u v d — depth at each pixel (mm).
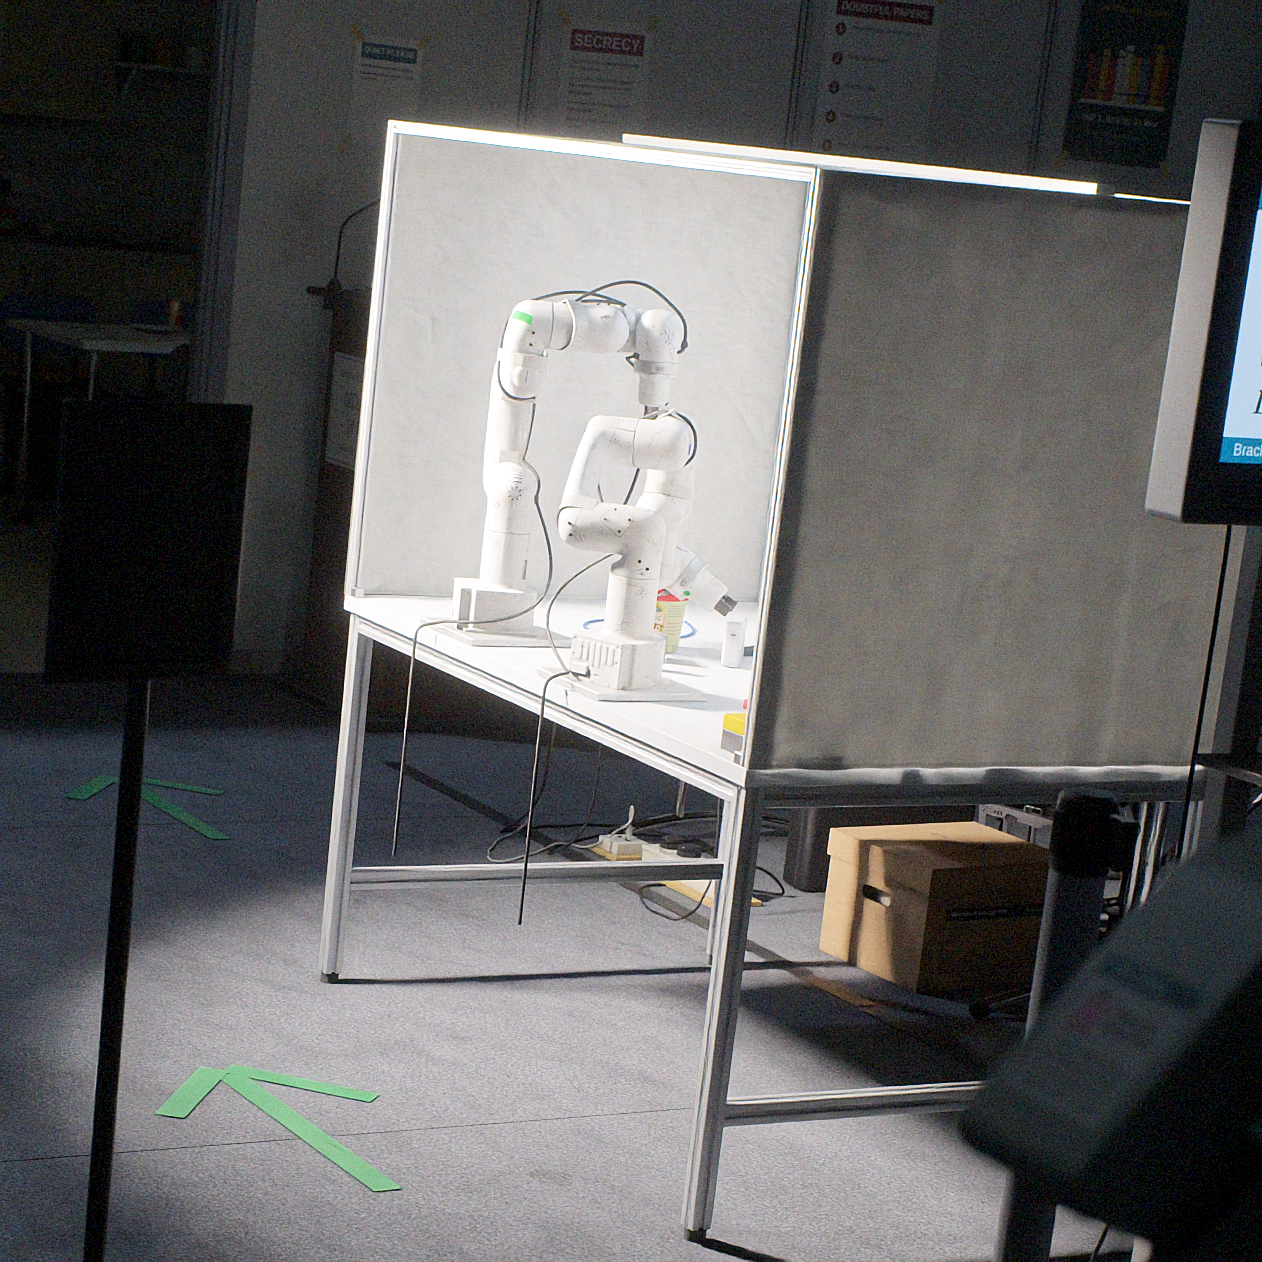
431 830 7125
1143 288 4567
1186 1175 1230
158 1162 4768
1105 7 9605
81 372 11922
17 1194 4574
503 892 6625
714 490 5980
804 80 9174
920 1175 5060
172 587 3239
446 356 5662
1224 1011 1222
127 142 13488
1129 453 4627
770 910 6697
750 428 5987
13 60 12844
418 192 5556
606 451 5050
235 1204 4622
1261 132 3842
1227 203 3856
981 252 4427
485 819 7290
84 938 5958
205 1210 4585
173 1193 4642
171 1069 5222
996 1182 5062
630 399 5853
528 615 5350
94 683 8447
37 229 13098
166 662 3246
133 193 13558
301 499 8741
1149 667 4746
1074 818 3397
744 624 5300
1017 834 7698
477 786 7636
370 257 8657
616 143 5679
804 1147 5143
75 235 13471
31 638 9017
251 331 8544
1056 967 3435
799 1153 5110
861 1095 4727
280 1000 5679
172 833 6855
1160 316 4590
